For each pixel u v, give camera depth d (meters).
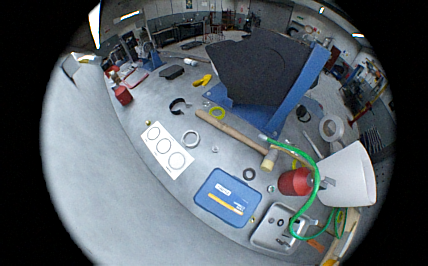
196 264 0.063
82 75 0.122
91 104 0.145
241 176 0.275
